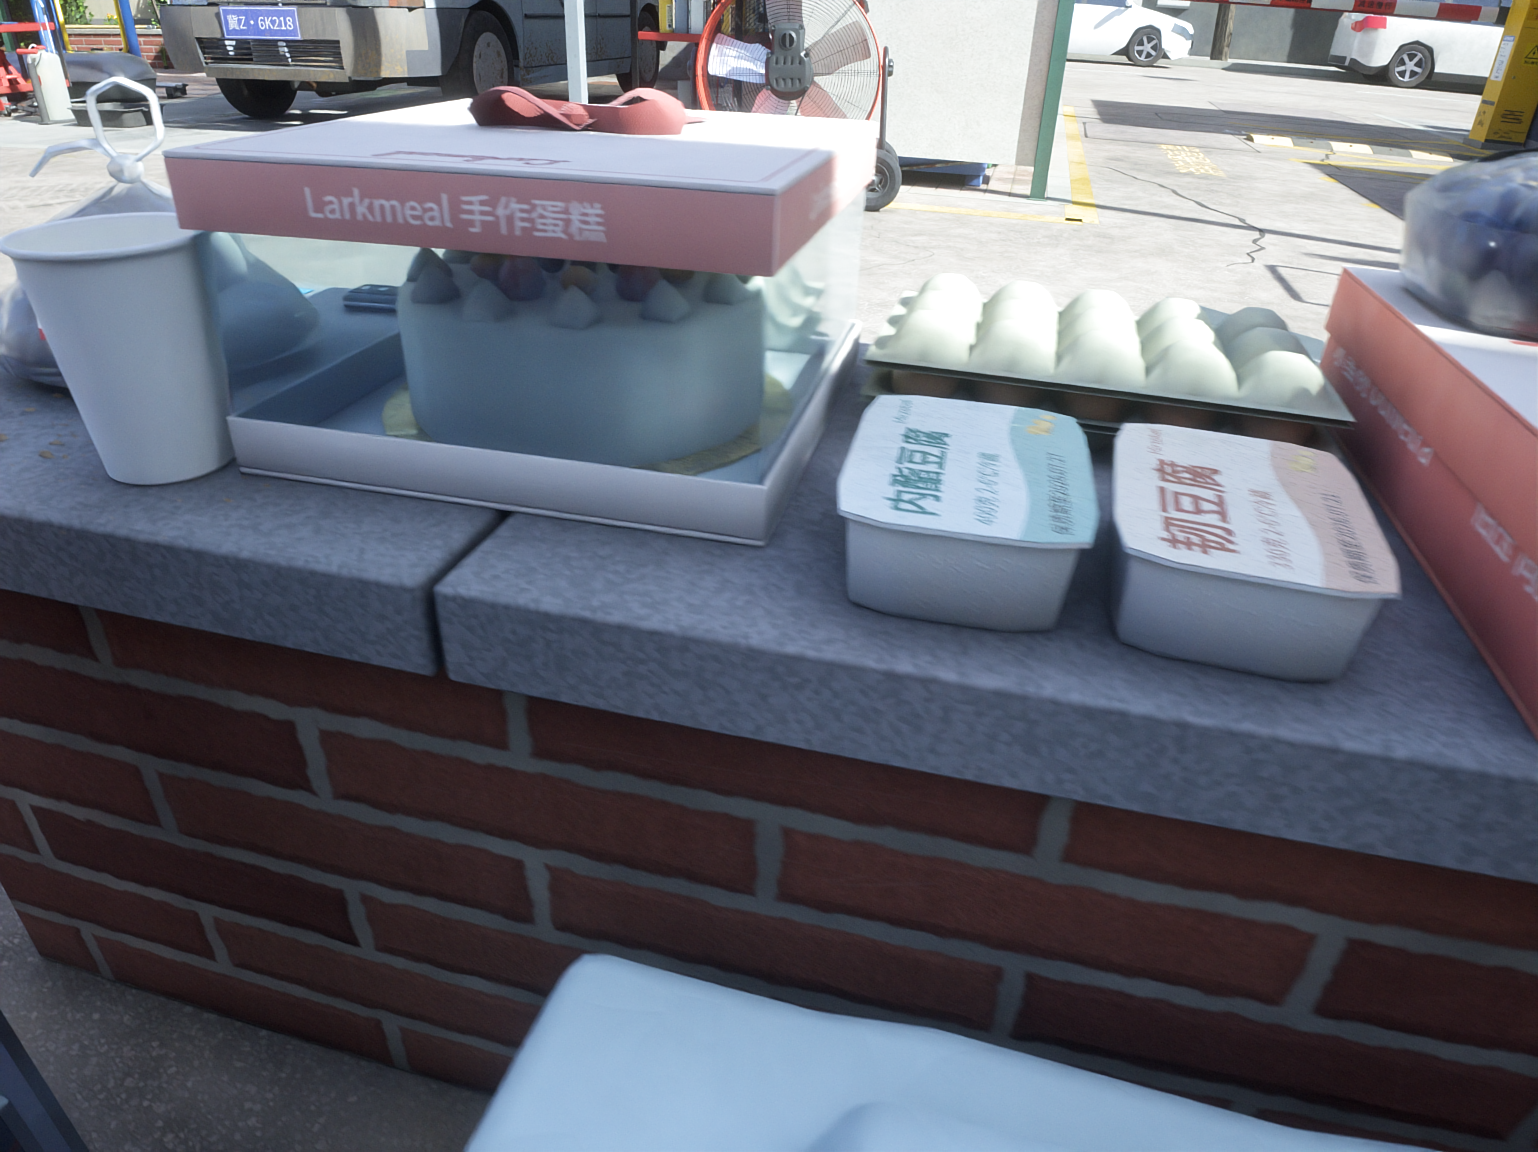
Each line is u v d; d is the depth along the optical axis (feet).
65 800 1.986
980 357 1.734
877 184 11.373
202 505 1.488
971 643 1.240
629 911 1.697
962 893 1.482
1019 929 1.491
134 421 1.471
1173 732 1.138
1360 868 1.284
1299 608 1.127
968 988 1.584
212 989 2.224
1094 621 1.295
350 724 1.637
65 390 1.891
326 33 14.928
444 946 1.892
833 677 1.219
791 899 1.581
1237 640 1.176
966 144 12.730
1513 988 1.320
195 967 2.193
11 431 1.711
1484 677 1.213
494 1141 1.113
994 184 13.780
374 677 1.566
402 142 1.436
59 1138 1.171
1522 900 1.247
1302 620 1.134
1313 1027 1.445
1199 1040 1.516
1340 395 1.893
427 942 1.900
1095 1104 1.170
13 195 11.176
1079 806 1.347
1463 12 22.823
